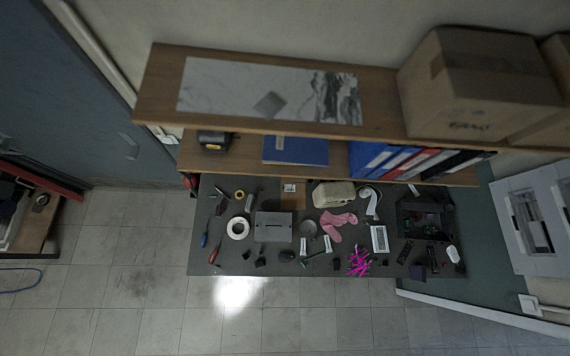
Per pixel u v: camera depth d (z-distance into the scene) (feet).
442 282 5.583
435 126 2.000
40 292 6.257
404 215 5.225
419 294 6.271
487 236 4.555
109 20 2.003
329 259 4.728
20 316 6.039
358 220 5.072
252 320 6.615
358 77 2.341
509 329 7.350
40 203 6.502
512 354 7.117
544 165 3.702
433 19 1.946
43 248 6.603
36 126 3.929
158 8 1.898
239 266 4.489
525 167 3.967
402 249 4.962
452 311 7.330
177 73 2.106
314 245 4.785
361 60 2.361
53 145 4.610
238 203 4.889
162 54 2.156
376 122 2.183
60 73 2.762
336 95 2.227
